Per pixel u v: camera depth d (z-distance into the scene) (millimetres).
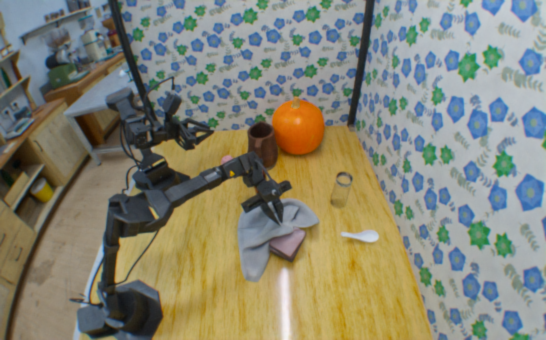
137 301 476
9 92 1222
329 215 759
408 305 514
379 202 789
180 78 927
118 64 2461
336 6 743
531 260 207
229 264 637
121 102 588
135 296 482
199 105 1035
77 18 2039
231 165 510
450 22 366
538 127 207
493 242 303
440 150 477
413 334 451
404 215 660
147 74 892
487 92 310
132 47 792
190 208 793
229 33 807
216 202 813
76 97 1832
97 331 419
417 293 535
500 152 295
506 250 268
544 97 187
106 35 2764
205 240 697
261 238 635
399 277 579
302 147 897
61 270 1156
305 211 721
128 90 640
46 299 955
